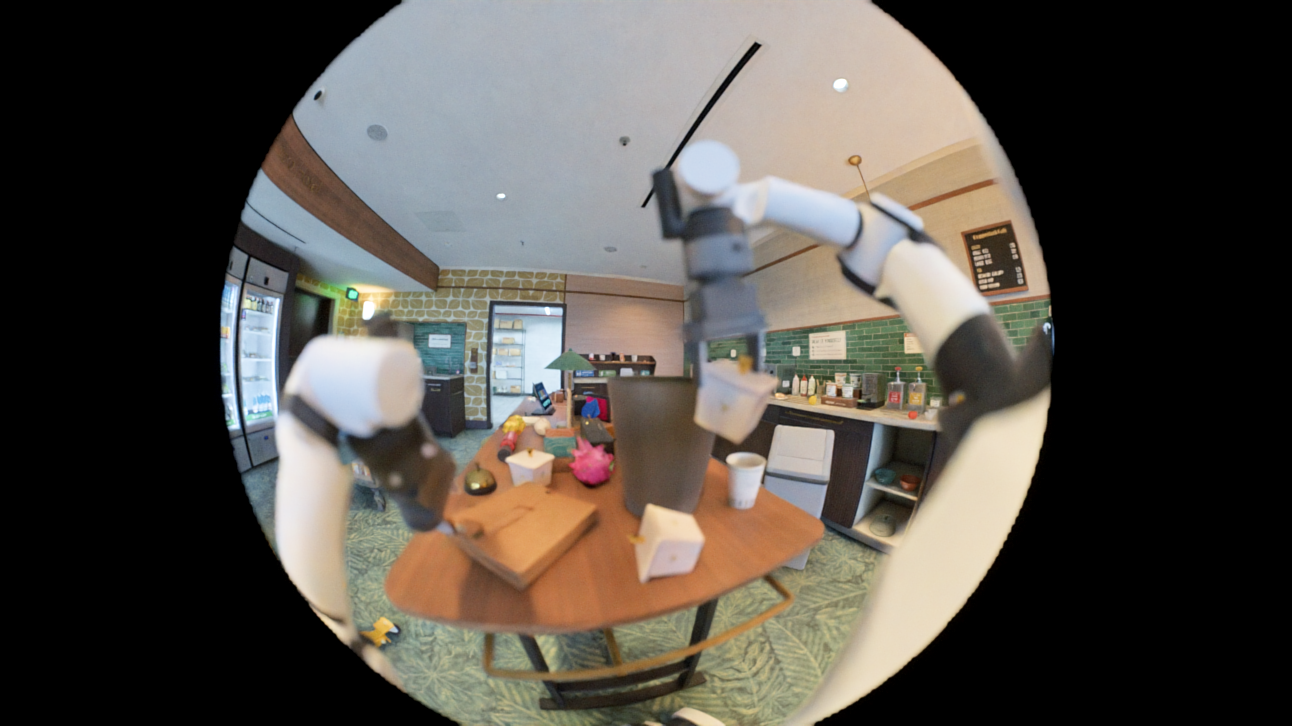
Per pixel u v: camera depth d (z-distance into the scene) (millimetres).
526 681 352
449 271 3587
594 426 874
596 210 2360
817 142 1169
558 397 1788
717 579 280
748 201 307
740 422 292
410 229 2208
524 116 1133
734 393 294
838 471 1271
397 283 2854
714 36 613
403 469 165
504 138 1290
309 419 93
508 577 259
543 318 7638
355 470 1074
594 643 624
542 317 7630
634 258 3656
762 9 376
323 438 105
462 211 2105
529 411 1445
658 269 4110
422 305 3425
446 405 2996
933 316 135
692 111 1148
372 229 1680
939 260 137
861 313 1645
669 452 444
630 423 472
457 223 2316
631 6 474
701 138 1373
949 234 810
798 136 1172
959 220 694
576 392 3631
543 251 3334
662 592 263
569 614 214
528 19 474
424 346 3412
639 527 431
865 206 221
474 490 477
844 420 1296
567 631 193
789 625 598
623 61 813
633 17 541
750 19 459
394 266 2244
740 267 266
